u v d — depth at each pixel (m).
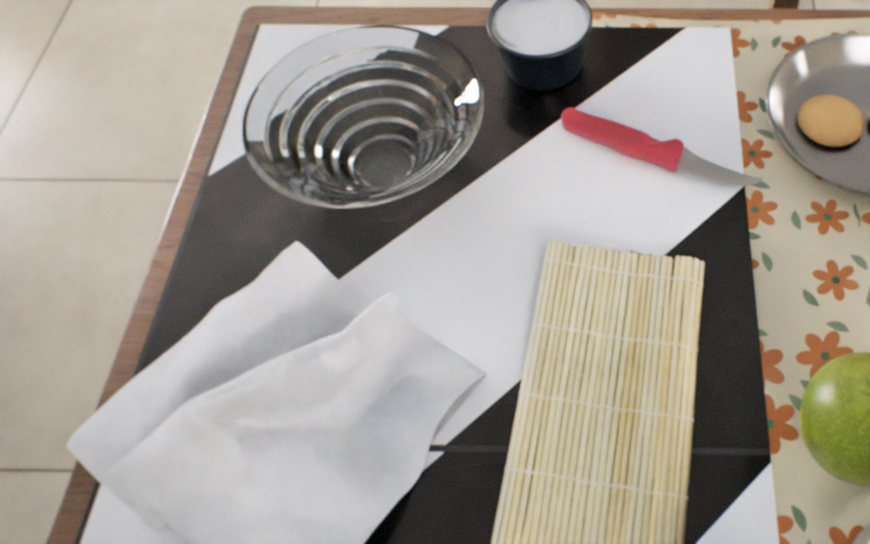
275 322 0.518
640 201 0.603
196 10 1.836
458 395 0.503
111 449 0.493
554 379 0.518
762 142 0.636
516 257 0.577
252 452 0.462
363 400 0.517
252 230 0.589
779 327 0.550
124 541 0.473
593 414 0.506
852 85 0.667
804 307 0.558
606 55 0.683
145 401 0.505
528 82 0.651
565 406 0.507
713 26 0.706
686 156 0.615
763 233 0.591
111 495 0.487
